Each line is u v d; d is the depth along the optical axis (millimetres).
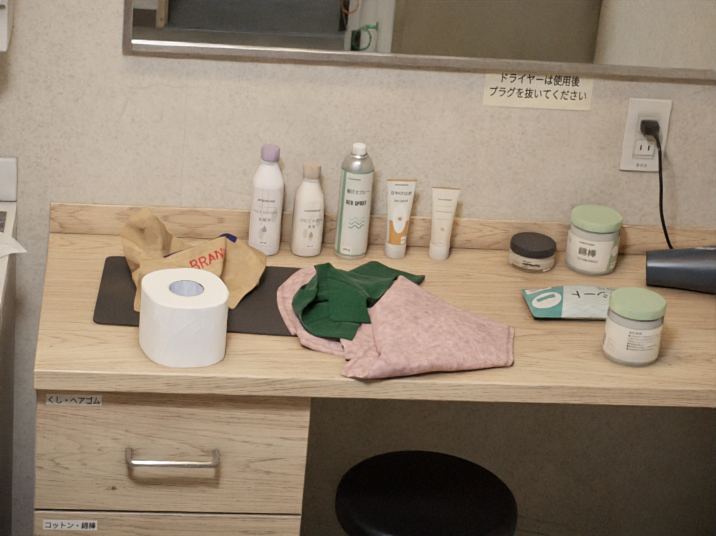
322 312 2664
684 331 2774
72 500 2605
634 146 2946
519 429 3131
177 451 2593
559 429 3140
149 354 2545
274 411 2585
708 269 2868
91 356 2539
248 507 2640
